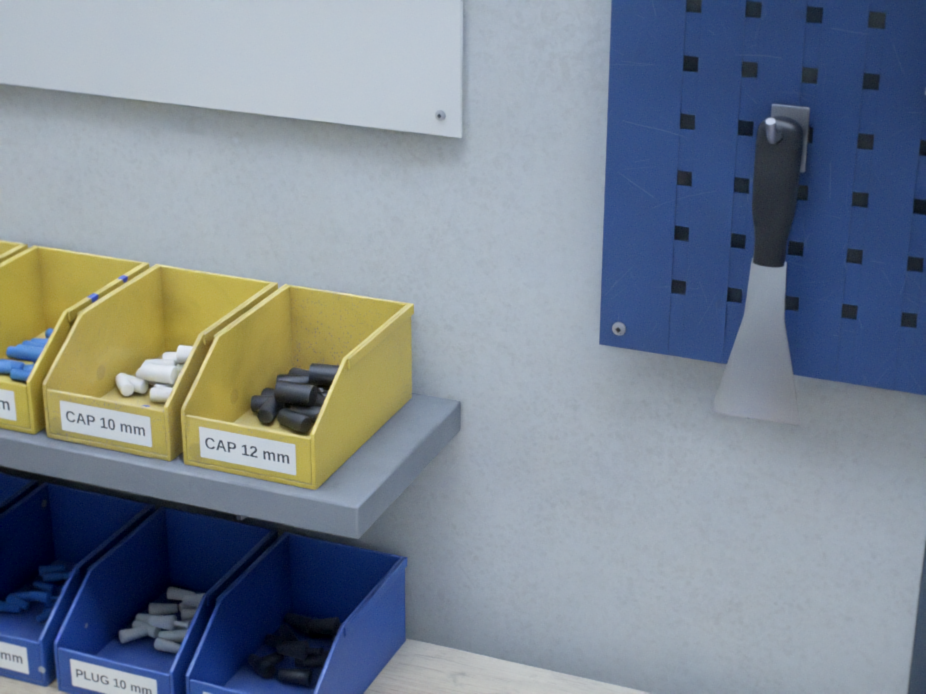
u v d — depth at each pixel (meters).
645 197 1.187
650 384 1.264
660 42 1.145
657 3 1.137
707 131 1.155
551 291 1.267
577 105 1.209
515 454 1.328
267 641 1.367
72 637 1.328
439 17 1.214
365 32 1.239
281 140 1.306
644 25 1.145
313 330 1.334
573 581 1.349
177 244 1.375
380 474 1.212
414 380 1.338
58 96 1.367
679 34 1.138
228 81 1.295
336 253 1.323
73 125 1.371
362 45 1.244
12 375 1.334
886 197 1.126
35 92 1.373
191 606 1.415
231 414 1.272
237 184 1.334
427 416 1.296
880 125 1.111
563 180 1.233
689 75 1.146
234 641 1.331
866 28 1.093
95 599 1.351
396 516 1.389
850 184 1.132
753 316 1.151
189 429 1.211
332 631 1.358
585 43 1.191
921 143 1.131
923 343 1.151
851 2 1.090
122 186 1.374
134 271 1.354
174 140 1.341
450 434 1.311
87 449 1.245
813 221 1.150
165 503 1.473
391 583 1.337
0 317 1.372
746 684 1.324
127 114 1.349
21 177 1.408
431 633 1.417
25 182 1.408
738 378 1.168
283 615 1.405
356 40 1.244
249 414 1.289
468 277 1.289
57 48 1.340
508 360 1.301
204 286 1.357
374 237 1.306
